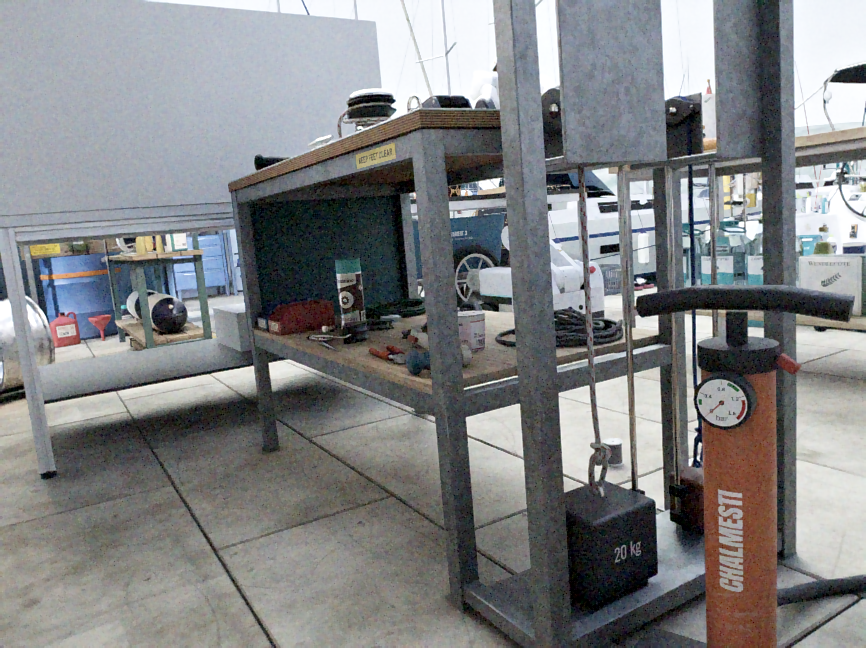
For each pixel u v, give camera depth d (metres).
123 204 2.084
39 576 1.422
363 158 1.241
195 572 1.386
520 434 2.091
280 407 2.675
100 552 1.514
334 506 1.664
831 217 7.171
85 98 2.005
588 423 2.141
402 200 2.298
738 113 1.116
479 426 2.208
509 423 2.213
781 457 1.211
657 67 1.010
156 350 2.885
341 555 1.408
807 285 2.328
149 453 2.221
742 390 0.786
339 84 2.428
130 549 1.517
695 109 1.206
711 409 0.813
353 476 1.857
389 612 1.184
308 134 2.382
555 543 0.935
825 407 2.094
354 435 2.228
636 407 2.268
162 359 2.641
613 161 0.980
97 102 2.023
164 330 3.846
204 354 2.674
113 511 1.747
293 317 1.879
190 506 1.742
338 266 1.741
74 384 2.284
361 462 1.963
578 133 0.941
